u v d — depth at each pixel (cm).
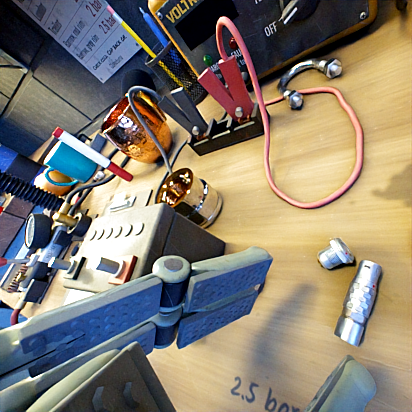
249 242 20.7
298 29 24.4
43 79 67.7
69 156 54.9
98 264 13.0
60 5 47.8
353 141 19.2
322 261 14.9
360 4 21.6
